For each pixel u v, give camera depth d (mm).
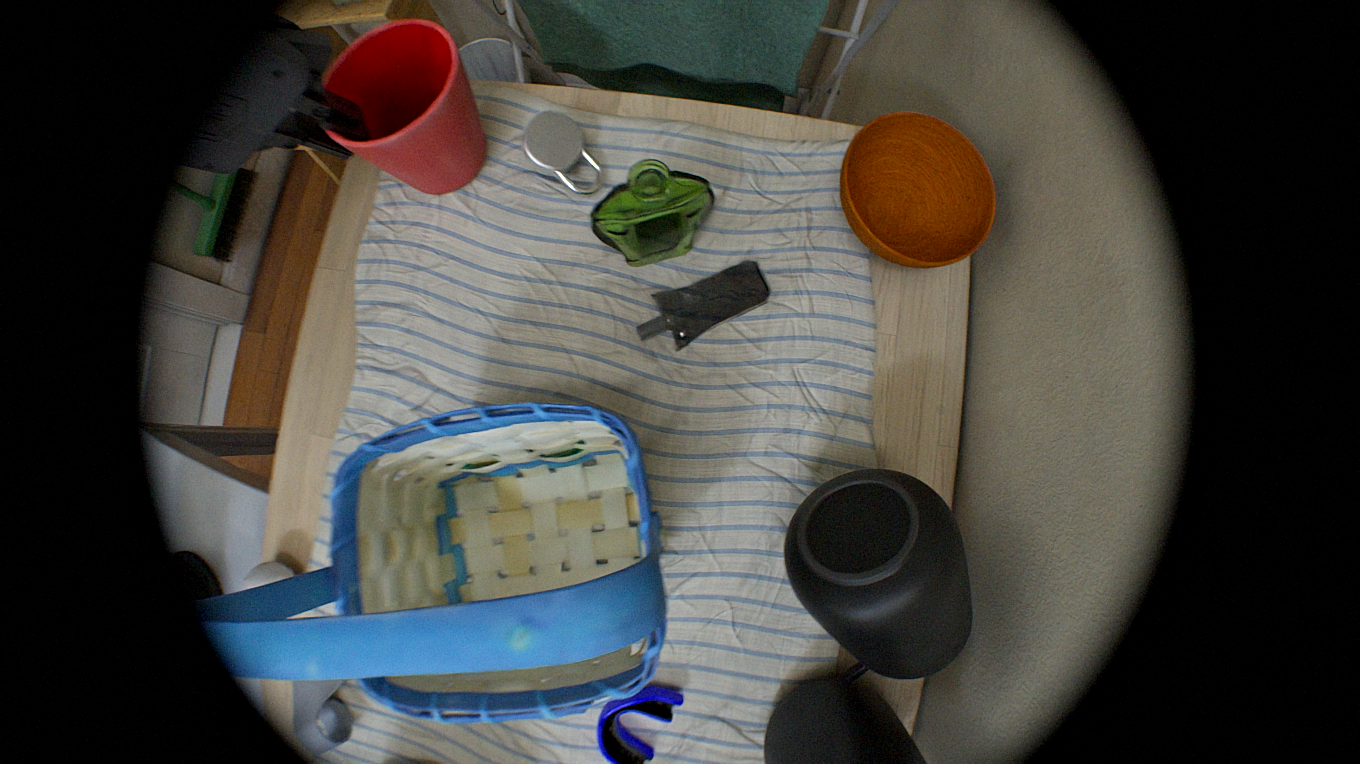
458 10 1067
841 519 257
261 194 1241
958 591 222
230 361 1246
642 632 120
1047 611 228
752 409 351
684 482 346
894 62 592
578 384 357
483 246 372
